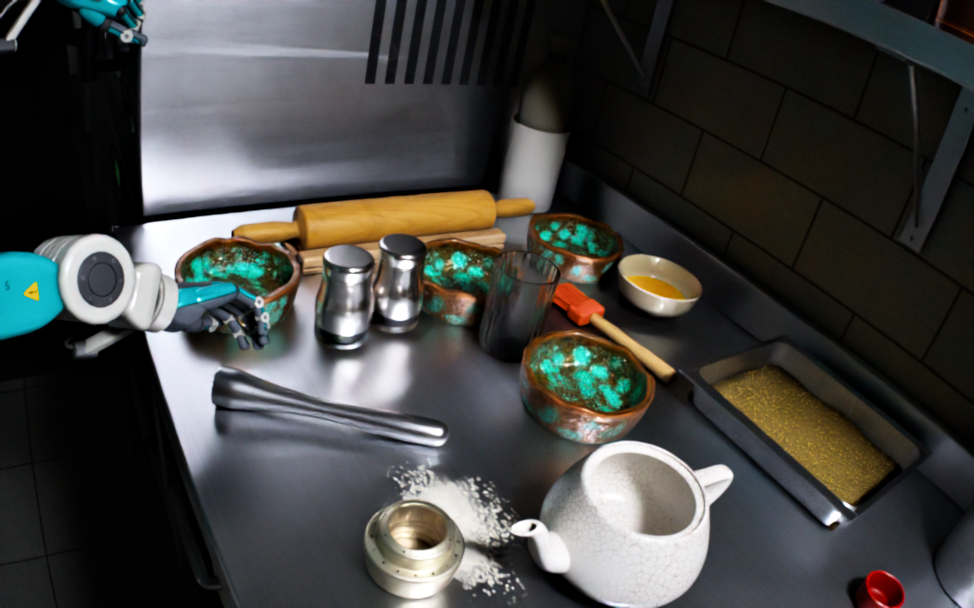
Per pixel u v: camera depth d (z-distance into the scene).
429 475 0.562
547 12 0.987
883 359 0.720
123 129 0.926
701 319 0.867
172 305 0.465
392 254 0.671
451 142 1.034
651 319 0.842
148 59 0.730
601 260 0.861
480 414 0.637
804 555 0.552
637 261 0.883
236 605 0.429
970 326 0.623
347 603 0.446
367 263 0.645
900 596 0.495
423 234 0.863
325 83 0.872
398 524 0.489
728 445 0.663
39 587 1.237
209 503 0.491
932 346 0.665
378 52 0.886
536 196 1.019
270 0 0.769
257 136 0.863
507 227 0.982
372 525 0.474
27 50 2.778
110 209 1.454
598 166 1.070
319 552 0.477
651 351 0.781
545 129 0.969
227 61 0.785
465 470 0.574
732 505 0.592
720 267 0.884
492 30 0.957
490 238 0.900
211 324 0.557
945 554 0.541
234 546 0.464
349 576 0.465
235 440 0.550
